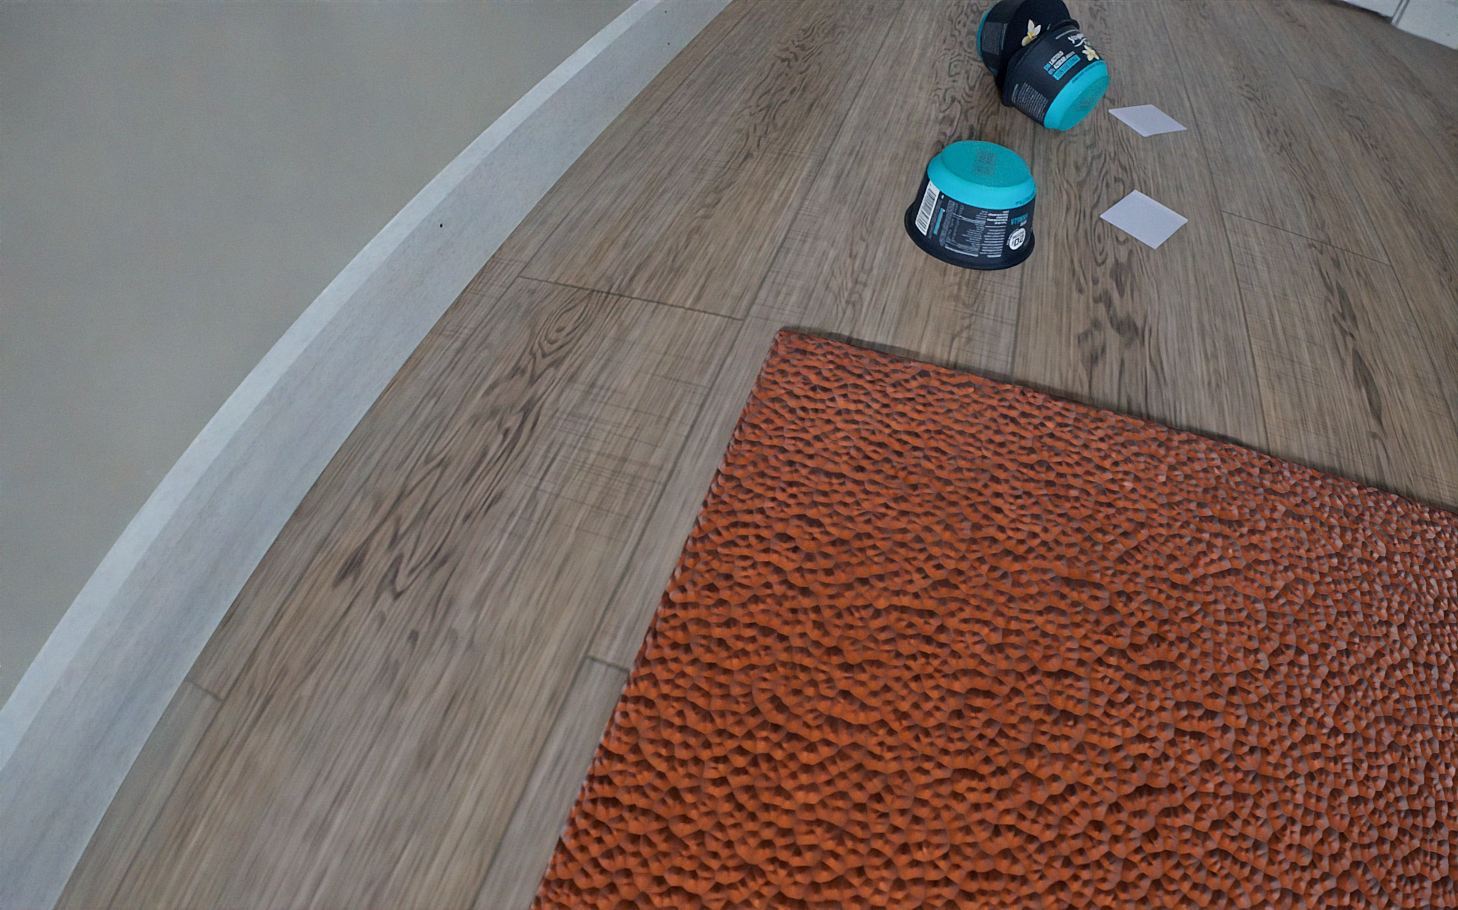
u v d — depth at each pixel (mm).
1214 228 541
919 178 577
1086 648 332
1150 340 462
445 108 443
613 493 402
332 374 405
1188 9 872
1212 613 338
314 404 396
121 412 283
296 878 283
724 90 679
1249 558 354
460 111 459
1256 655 322
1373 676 309
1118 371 445
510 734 325
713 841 289
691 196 567
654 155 608
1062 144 614
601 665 344
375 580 373
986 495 385
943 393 427
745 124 636
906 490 388
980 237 490
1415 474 390
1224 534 364
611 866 284
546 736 324
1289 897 255
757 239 530
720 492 391
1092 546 364
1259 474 386
